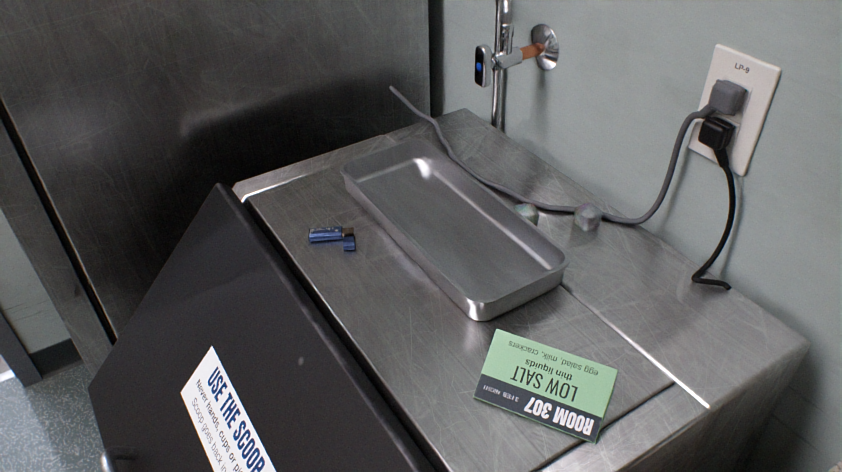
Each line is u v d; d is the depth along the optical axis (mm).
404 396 579
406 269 710
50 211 853
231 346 708
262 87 908
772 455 758
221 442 670
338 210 797
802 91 571
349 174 830
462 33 987
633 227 757
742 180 657
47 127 785
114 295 959
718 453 652
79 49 758
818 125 569
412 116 1081
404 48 1000
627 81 740
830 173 576
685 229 747
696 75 658
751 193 653
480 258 719
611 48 743
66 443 1715
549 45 821
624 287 680
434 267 663
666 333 629
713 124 633
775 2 562
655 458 544
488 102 995
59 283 904
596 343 621
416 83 1049
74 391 1848
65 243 888
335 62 949
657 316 647
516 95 928
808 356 665
